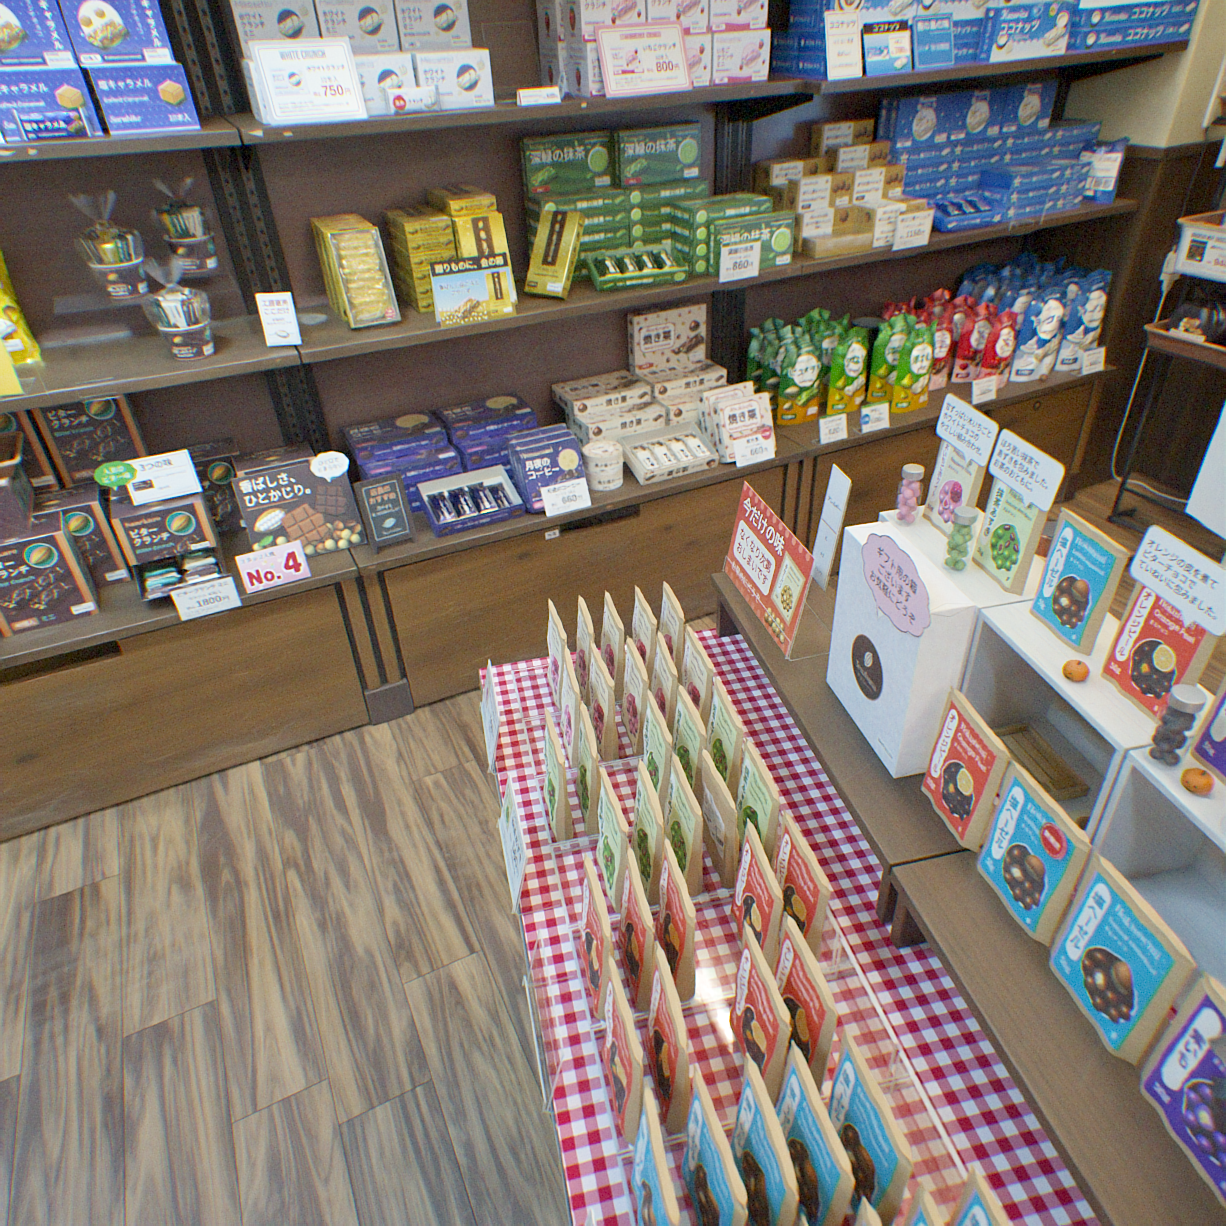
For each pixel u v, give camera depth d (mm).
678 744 1022
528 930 895
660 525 2314
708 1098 632
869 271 2687
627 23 1828
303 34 1692
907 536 1131
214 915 1779
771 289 2567
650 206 2124
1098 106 2625
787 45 2089
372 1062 1520
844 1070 671
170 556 1927
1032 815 738
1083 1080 660
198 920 1772
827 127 2324
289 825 1965
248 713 2057
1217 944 848
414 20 1757
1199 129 2516
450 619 2172
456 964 1665
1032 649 931
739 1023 778
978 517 1164
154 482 1811
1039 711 1102
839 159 2305
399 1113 1450
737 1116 684
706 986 837
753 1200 660
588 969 837
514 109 1761
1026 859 748
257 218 1909
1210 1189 602
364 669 2133
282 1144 1421
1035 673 1061
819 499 2522
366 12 1717
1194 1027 602
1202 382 2897
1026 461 971
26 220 1756
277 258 1962
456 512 2090
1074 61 2223
